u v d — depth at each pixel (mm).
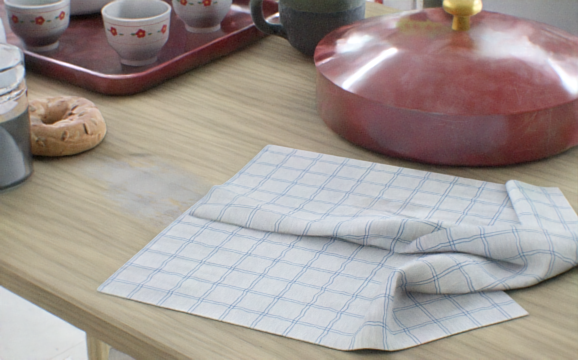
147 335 915
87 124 1169
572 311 940
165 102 1275
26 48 1387
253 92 1295
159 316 937
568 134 1160
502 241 989
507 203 1085
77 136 1162
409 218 1061
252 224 1046
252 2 1351
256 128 1220
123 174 1135
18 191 1109
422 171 1137
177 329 922
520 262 990
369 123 1158
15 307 2366
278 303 949
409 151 1146
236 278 980
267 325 924
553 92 1146
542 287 969
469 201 1088
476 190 1105
